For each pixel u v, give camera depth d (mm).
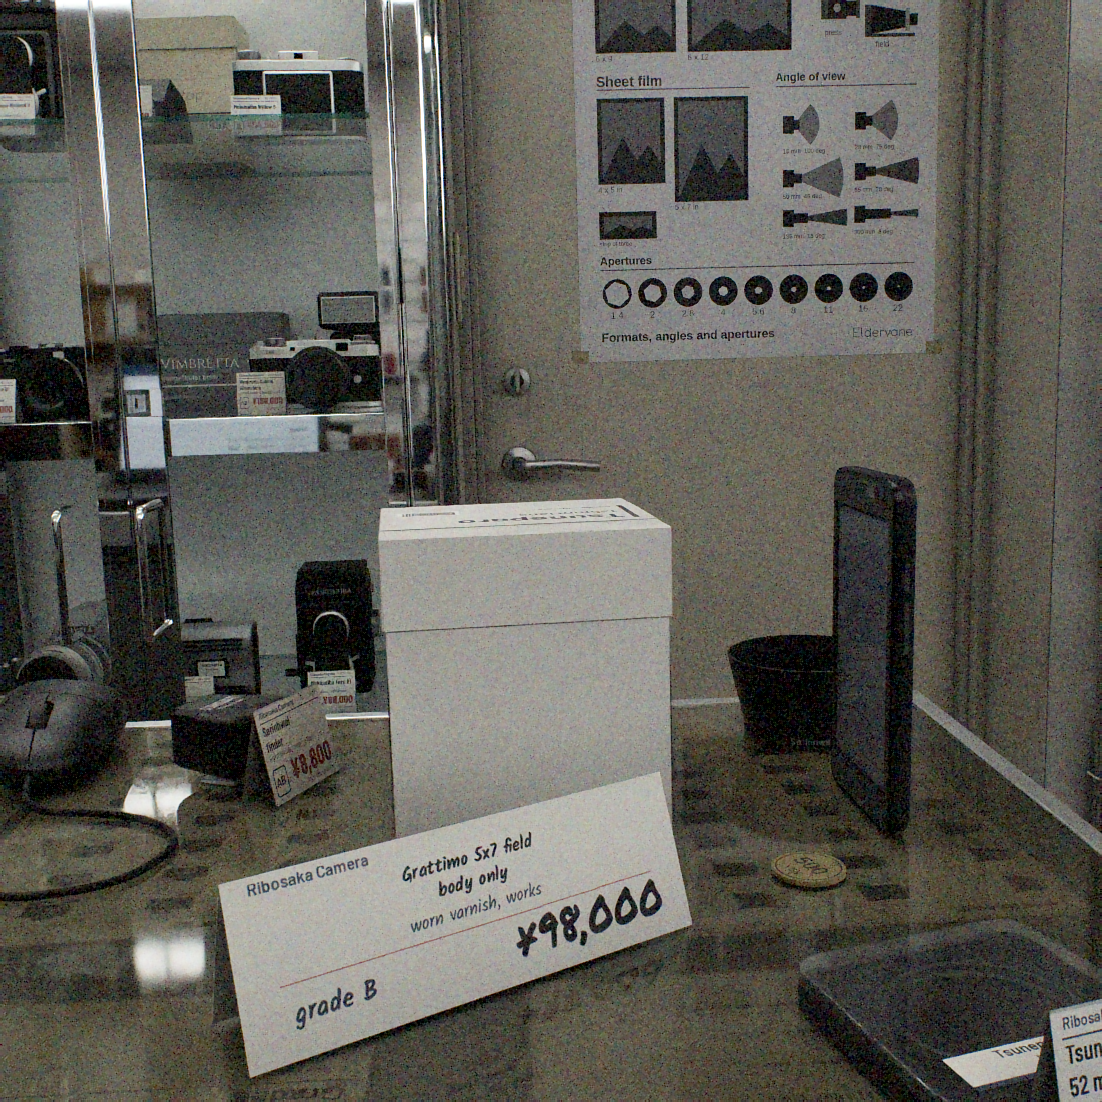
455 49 1699
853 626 493
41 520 1553
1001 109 1743
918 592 1908
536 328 1820
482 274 1805
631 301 1820
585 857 380
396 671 453
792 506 1878
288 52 1262
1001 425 1782
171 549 1136
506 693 460
